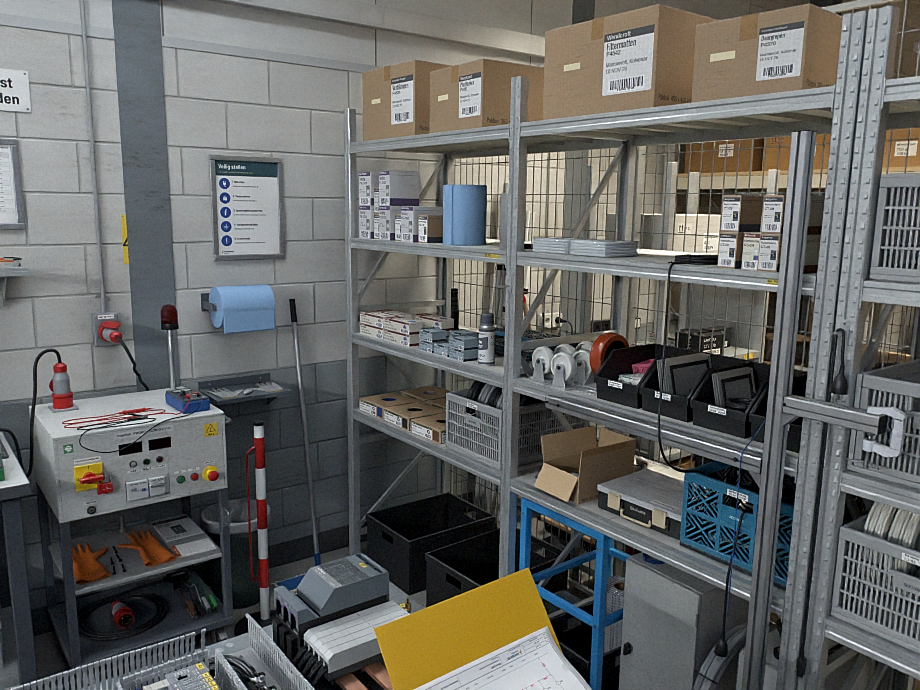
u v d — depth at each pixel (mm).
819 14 1812
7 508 2391
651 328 5246
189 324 3330
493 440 2872
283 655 1389
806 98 1767
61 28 2866
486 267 4285
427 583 3361
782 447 1847
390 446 4076
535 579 2882
